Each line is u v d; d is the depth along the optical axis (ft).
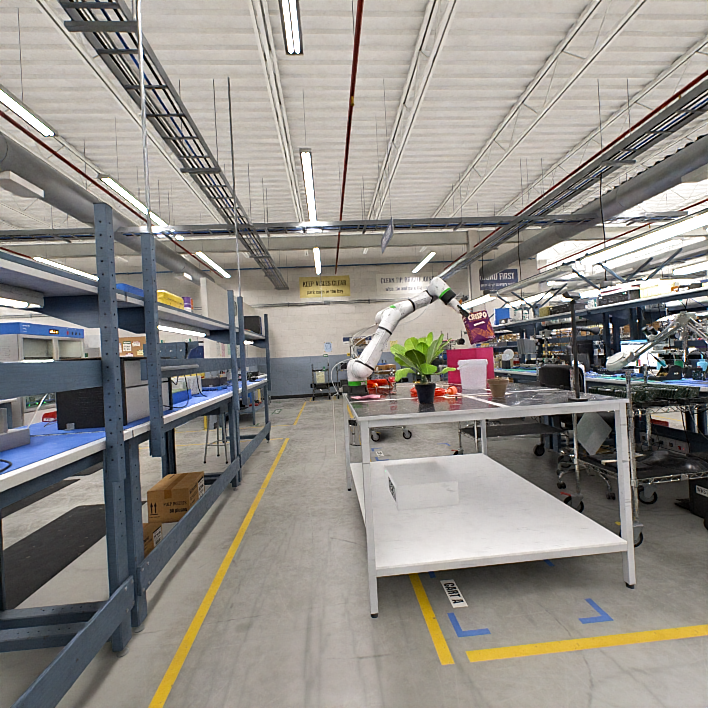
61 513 9.827
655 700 3.884
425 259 30.940
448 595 5.719
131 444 5.278
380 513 7.091
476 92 15.592
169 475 10.018
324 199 25.460
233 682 4.376
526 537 5.915
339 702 4.052
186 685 4.369
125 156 18.940
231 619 5.446
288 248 27.385
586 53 13.802
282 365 34.862
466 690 4.114
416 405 6.114
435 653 4.639
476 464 9.764
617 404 5.648
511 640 4.779
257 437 13.893
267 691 4.233
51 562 7.278
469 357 9.304
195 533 8.259
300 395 34.942
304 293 35.010
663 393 7.337
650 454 7.824
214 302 22.333
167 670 4.595
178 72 13.831
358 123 17.464
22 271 3.410
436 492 7.240
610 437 12.930
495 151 20.376
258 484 11.284
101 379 4.507
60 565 7.148
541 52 13.642
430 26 12.116
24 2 10.901
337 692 4.174
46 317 33.439
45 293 4.365
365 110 16.416
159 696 4.240
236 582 6.350
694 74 15.354
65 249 26.538
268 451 15.259
